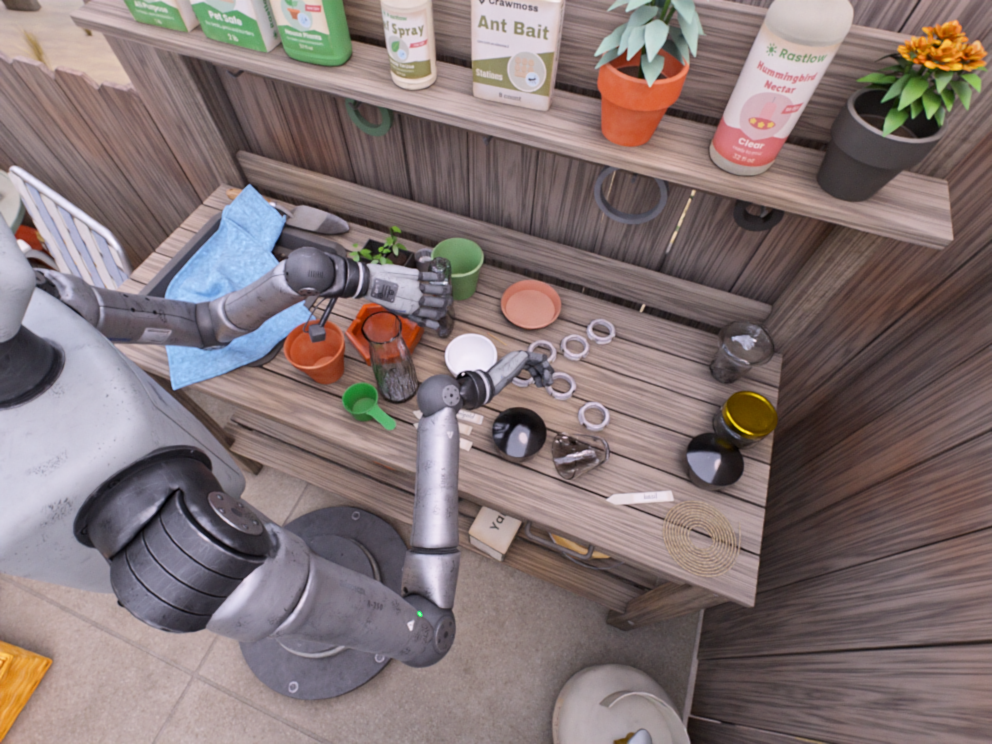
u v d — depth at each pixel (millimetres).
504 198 1122
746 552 866
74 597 1598
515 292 1141
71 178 1777
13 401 471
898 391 991
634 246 1094
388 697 1474
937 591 743
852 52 638
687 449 914
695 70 719
